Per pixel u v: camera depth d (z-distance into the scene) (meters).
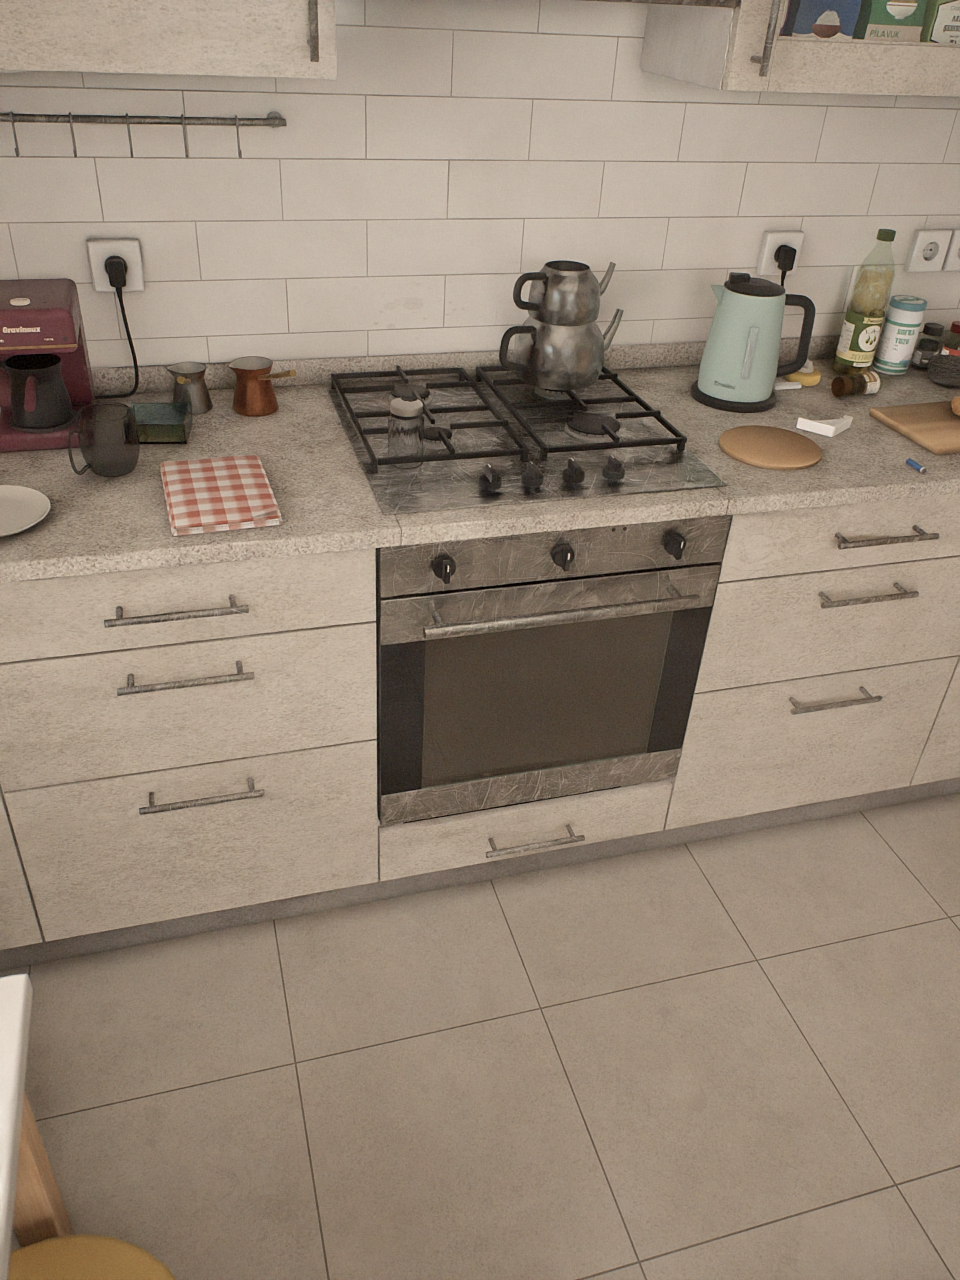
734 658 1.865
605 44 1.766
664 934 2.015
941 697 2.098
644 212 1.951
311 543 1.453
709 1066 1.777
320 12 1.345
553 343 1.838
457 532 1.512
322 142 1.726
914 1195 1.606
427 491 1.579
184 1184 1.562
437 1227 1.529
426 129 1.761
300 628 1.564
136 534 1.426
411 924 2.003
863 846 2.248
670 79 1.828
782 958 1.980
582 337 1.845
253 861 1.809
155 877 1.764
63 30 1.278
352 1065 1.743
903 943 2.027
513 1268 1.486
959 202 2.129
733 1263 1.507
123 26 1.294
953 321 2.198
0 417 1.671
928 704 2.099
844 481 1.701
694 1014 1.864
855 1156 1.654
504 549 1.581
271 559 1.483
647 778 1.972
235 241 1.774
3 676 1.467
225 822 1.740
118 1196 1.542
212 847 1.763
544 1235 1.527
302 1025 1.803
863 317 2.077
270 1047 1.764
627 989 1.902
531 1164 1.616
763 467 1.727
